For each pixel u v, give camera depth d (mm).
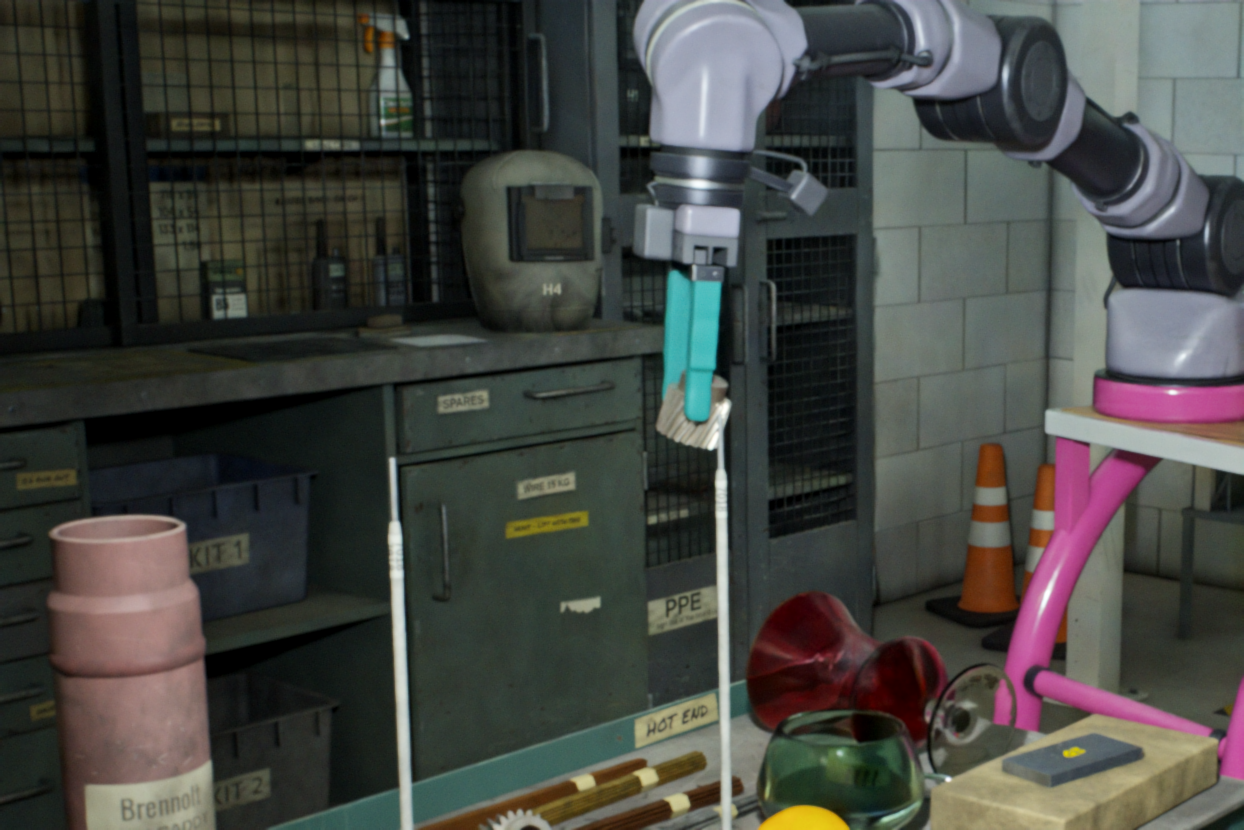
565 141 3795
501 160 3467
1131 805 1440
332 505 3369
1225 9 5387
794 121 4498
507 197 3427
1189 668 4844
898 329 5323
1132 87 4287
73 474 2804
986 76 1629
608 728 1583
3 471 2723
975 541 5269
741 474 4193
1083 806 1388
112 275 3118
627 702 3758
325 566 3408
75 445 2802
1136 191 1918
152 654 859
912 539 5498
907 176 5265
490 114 3662
